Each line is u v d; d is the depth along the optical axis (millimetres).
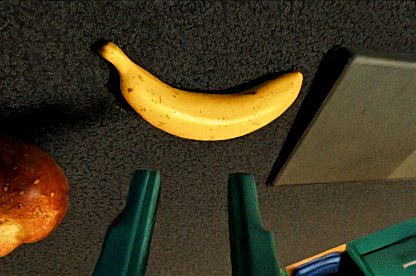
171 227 379
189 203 361
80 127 259
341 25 269
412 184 481
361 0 259
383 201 490
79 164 282
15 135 247
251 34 250
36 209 227
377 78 285
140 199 135
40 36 208
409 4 275
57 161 274
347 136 336
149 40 230
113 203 325
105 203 322
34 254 340
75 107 247
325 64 290
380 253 1699
